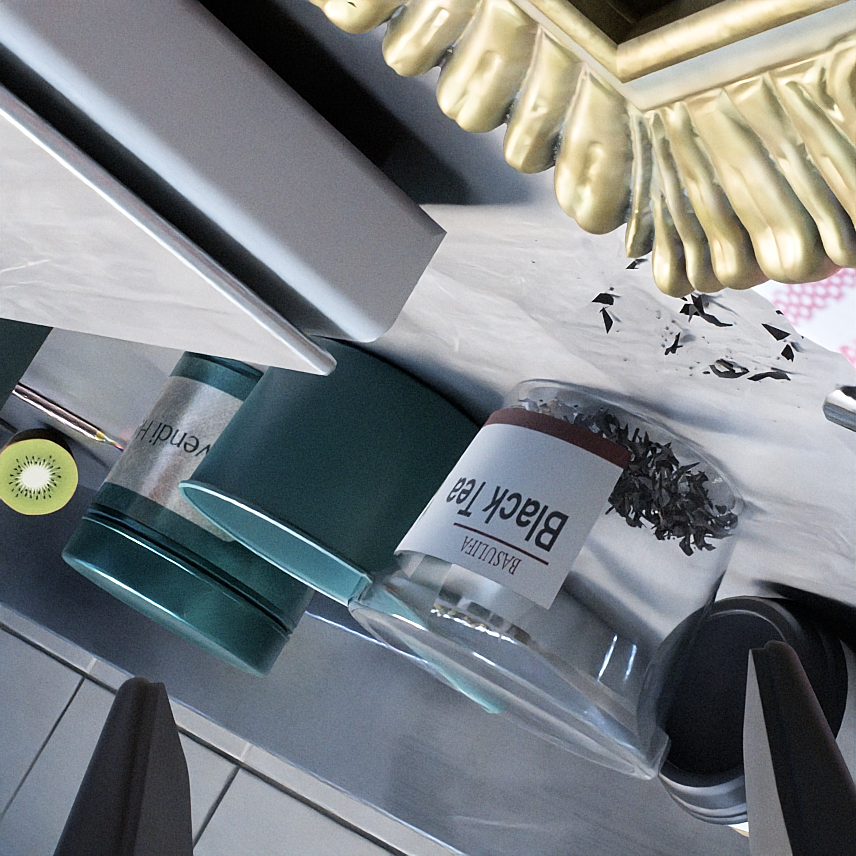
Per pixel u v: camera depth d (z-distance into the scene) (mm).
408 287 330
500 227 339
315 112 313
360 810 826
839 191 169
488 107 198
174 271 317
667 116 180
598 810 695
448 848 743
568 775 717
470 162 318
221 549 553
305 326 339
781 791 107
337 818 839
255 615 560
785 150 170
